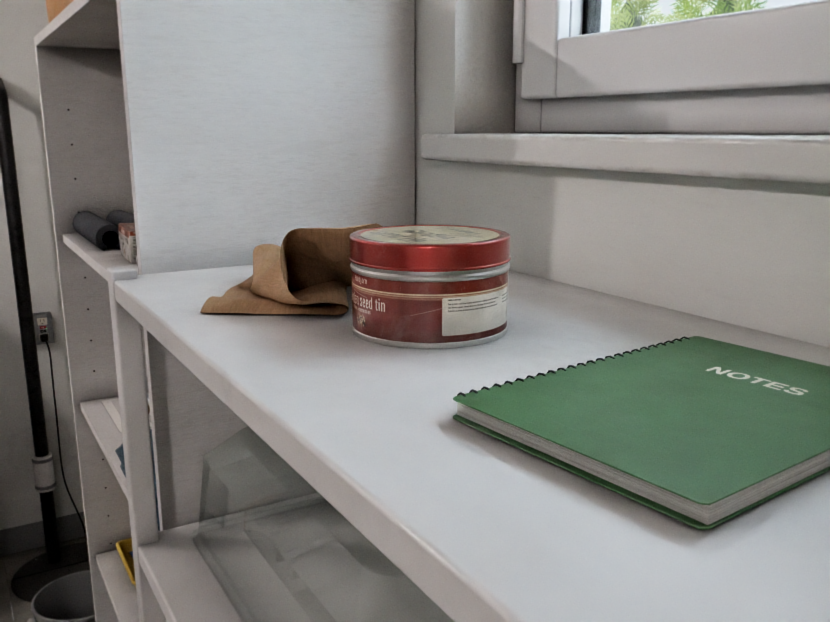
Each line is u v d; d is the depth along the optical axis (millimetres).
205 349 542
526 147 773
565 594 256
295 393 451
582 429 364
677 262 666
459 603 271
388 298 542
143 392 827
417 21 971
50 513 3048
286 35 894
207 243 895
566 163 727
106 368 1624
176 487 934
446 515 309
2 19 2787
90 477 1651
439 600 283
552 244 802
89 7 994
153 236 864
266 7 877
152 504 855
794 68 623
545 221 807
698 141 598
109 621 1733
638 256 703
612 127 828
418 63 980
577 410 389
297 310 639
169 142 853
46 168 2950
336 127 946
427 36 956
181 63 844
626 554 280
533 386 425
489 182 882
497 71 944
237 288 730
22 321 2869
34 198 2949
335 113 942
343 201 969
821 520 304
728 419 376
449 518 306
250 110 890
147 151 844
